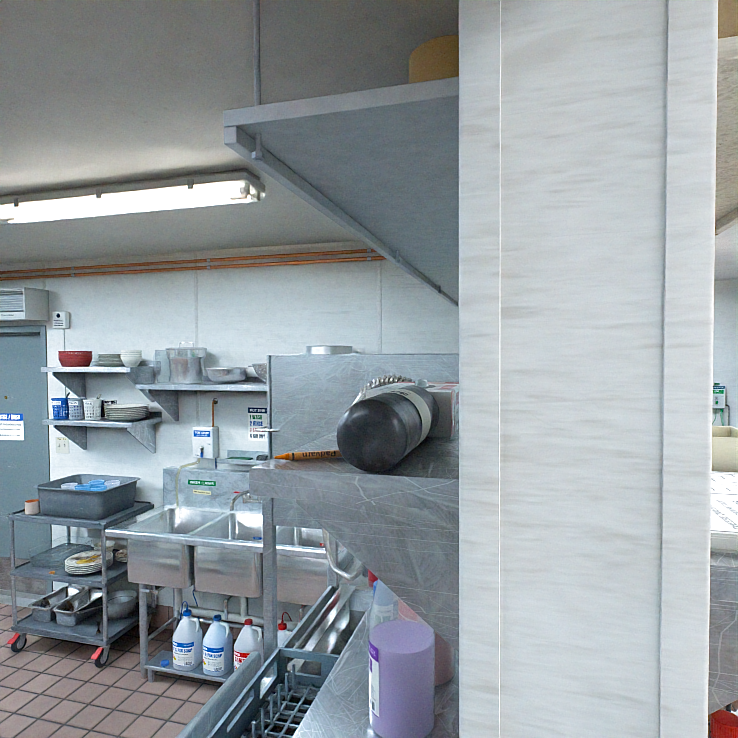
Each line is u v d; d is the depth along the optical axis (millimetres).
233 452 3447
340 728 691
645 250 332
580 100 339
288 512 1650
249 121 622
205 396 3490
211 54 1189
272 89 1348
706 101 318
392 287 3130
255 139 650
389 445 532
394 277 3125
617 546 342
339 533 602
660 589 336
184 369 3225
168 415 3570
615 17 332
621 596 342
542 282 349
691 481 327
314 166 767
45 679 3064
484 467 360
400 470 552
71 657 3285
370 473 539
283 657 1599
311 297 3268
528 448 354
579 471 346
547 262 347
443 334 3059
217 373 3132
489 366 357
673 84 322
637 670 341
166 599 3622
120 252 3496
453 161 751
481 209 355
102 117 1501
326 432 1608
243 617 3047
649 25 327
